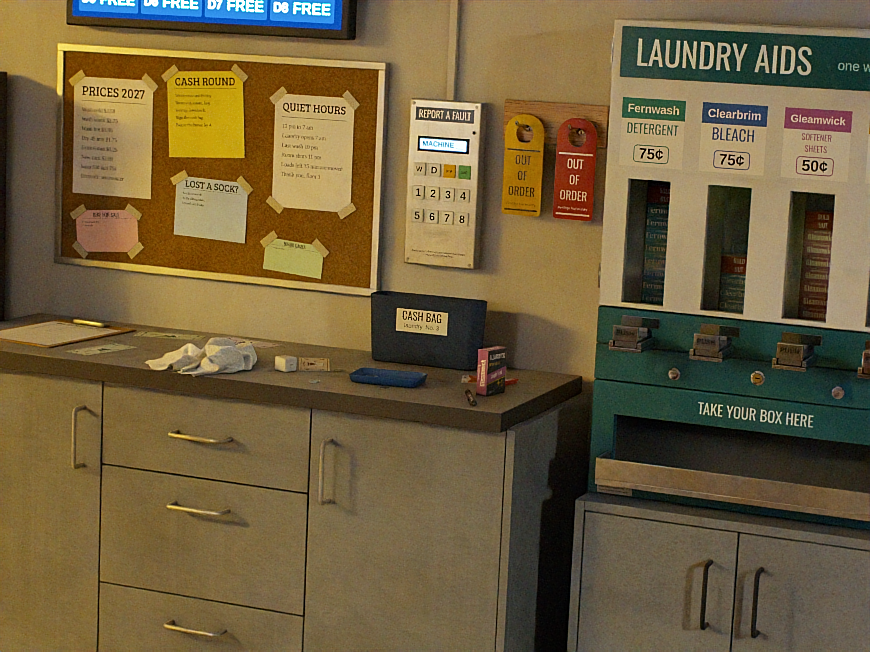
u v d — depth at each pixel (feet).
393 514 13.987
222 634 14.559
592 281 14.964
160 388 14.448
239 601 14.538
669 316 13.645
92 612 15.025
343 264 15.647
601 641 13.878
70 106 16.389
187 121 15.997
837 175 13.099
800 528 13.312
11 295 16.902
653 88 13.488
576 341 15.070
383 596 14.096
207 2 15.641
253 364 14.768
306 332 15.907
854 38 12.940
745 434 13.986
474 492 13.736
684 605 13.619
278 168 15.747
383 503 14.006
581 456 14.934
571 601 13.925
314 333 15.882
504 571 13.726
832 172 13.108
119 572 14.892
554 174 14.970
